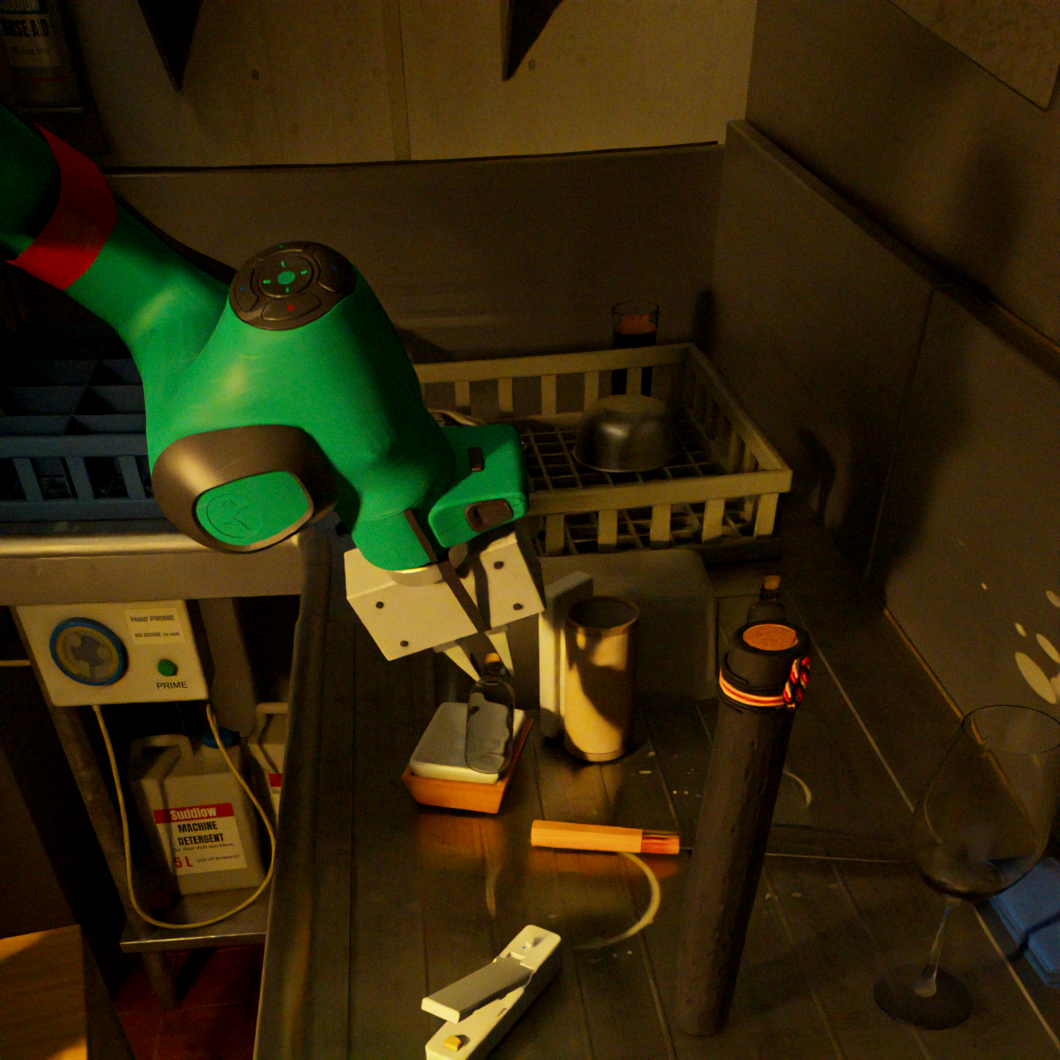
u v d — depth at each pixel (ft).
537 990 2.790
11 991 3.276
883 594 4.229
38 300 6.146
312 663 3.996
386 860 3.243
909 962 2.868
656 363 5.522
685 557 3.867
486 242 6.118
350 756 3.622
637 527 4.822
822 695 3.825
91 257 2.267
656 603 3.649
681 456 5.327
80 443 4.801
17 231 2.193
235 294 2.141
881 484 4.189
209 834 6.412
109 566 4.798
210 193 5.895
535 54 5.730
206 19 5.559
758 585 4.430
